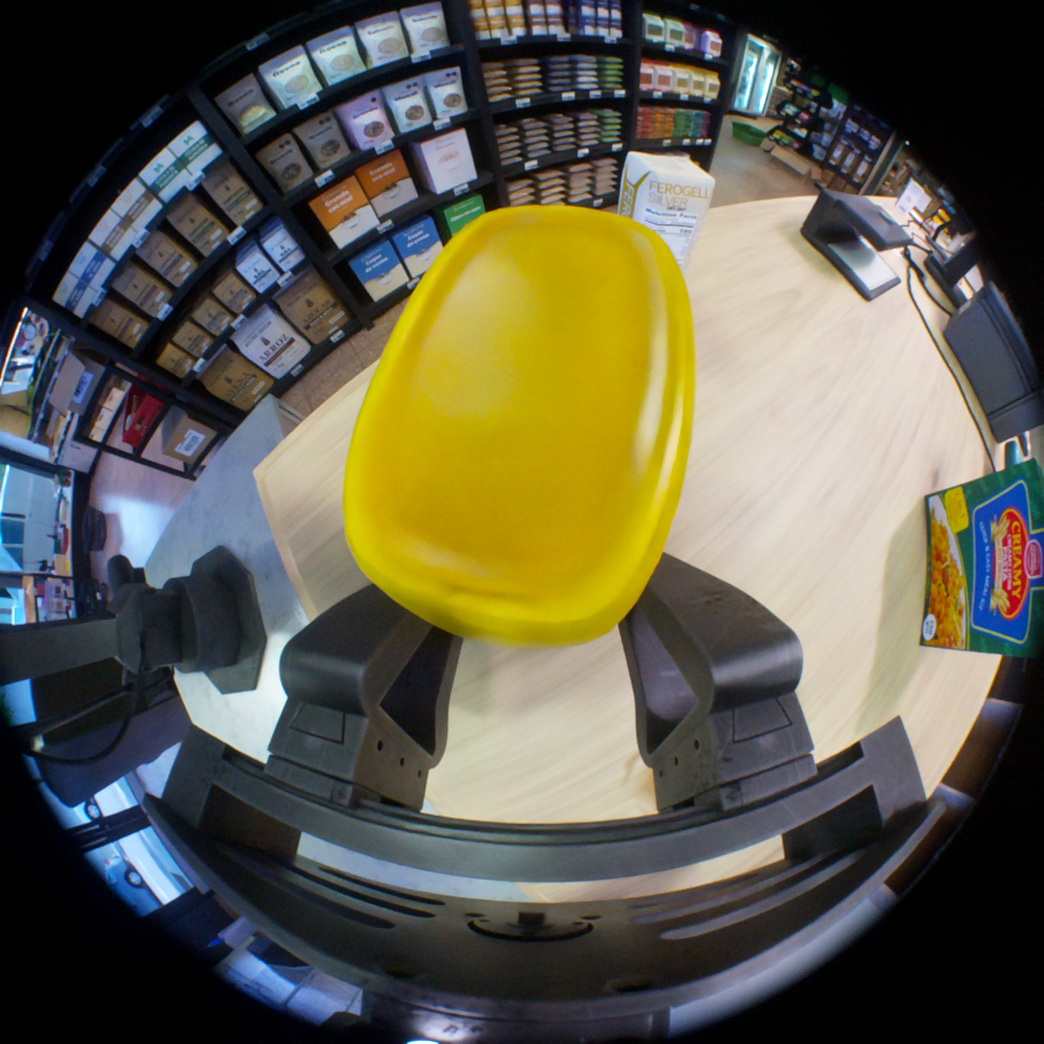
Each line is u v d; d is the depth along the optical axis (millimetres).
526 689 164
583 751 154
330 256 939
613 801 145
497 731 162
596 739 155
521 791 154
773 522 160
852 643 137
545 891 134
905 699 114
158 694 647
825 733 129
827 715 131
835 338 170
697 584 65
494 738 161
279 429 375
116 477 1711
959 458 128
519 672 166
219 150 282
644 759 70
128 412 838
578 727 157
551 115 748
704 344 183
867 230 108
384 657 55
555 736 158
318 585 188
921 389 148
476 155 884
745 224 199
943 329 143
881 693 123
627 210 132
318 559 191
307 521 196
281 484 205
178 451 1111
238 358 1049
